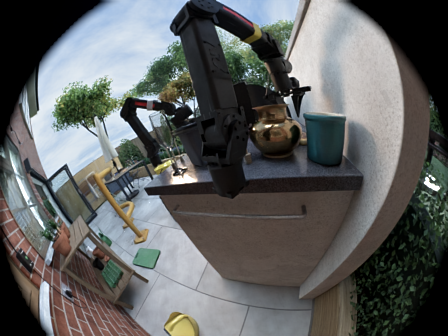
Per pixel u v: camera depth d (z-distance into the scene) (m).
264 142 0.282
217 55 0.122
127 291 0.847
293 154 0.313
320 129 0.194
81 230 0.581
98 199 3.394
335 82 0.168
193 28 0.080
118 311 0.537
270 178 0.251
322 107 0.311
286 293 0.661
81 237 0.492
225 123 0.169
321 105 0.313
